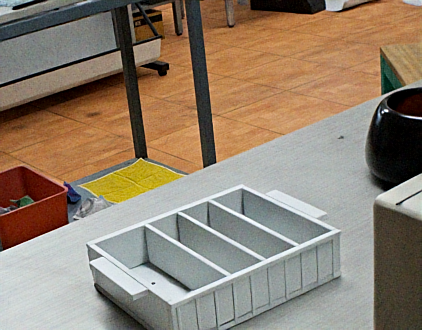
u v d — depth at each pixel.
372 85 3.636
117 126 3.603
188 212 0.643
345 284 0.578
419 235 0.281
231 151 3.160
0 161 3.426
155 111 3.712
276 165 0.783
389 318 0.308
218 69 4.172
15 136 3.683
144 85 4.097
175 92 3.923
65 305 0.609
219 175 0.781
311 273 0.573
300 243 0.614
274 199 0.634
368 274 0.585
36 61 4.190
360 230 0.645
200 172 0.794
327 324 0.538
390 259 0.297
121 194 2.331
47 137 3.607
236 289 0.543
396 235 0.291
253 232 0.604
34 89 3.784
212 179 0.775
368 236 0.634
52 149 3.462
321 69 3.946
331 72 3.883
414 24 4.501
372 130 0.708
